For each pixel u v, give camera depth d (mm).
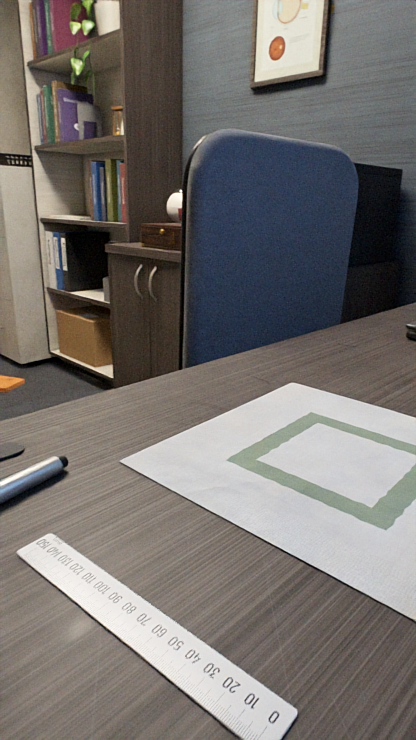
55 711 185
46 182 2541
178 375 546
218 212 750
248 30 1789
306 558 266
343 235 999
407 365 599
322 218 935
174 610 232
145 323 1881
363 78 1542
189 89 2044
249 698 190
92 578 248
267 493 325
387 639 219
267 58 1747
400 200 1545
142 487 331
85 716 183
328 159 908
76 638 216
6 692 192
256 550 273
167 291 1750
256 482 338
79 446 384
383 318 848
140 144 1988
